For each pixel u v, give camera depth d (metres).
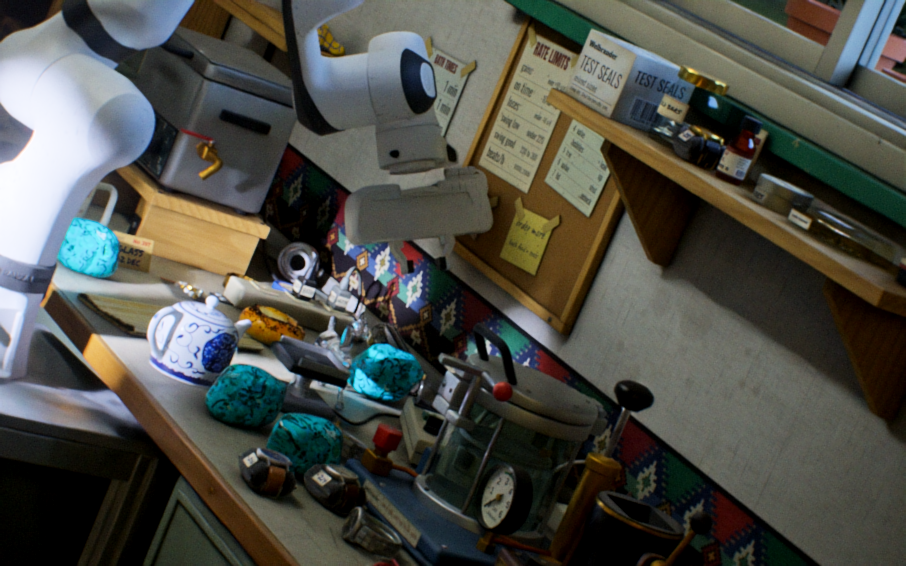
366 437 3.274
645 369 3.283
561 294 3.464
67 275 3.449
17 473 3.636
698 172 3.020
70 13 3.094
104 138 3.019
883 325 2.824
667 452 3.201
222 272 3.830
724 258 3.206
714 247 3.229
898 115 3.143
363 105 3.476
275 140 3.802
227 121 3.750
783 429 3.029
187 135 3.743
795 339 3.053
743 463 3.074
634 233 3.379
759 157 3.200
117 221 3.896
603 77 3.224
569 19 3.556
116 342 3.223
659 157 3.053
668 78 3.214
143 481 3.145
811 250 2.777
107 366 3.155
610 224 3.409
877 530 2.853
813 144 3.089
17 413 3.020
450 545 2.849
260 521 2.760
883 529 2.845
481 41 3.826
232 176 3.793
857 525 2.882
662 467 3.202
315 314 3.720
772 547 2.991
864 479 2.892
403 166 3.559
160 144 3.780
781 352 3.068
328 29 4.115
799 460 2.991
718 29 3.427
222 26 4.544
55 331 3.587
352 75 3.475
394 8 4.073
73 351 3.609
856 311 2.802
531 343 3.512
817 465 2.963
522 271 3.557
